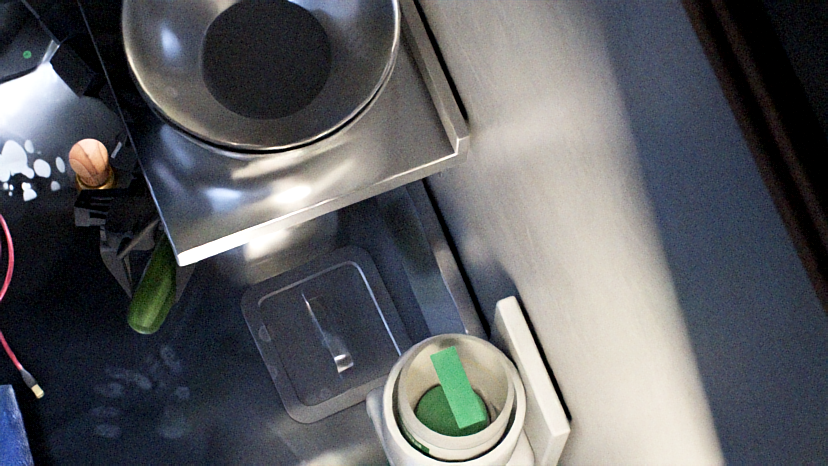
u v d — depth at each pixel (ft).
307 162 6.909
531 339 7.037
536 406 7.044
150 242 7.444
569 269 6.215
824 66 3.585
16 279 8.830
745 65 3.517
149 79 6.725
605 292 5.862
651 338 5.531
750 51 3.505
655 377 5.650
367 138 6.933
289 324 8.793
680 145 4.611
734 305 4.659
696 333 5.065
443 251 8.068
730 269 4.586
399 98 6.971
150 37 6.796
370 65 6.795
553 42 5.389
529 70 5.771
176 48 6.864
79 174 8.662
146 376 8.730
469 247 7.792
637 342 5.705
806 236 3.577
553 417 6.968
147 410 8.693
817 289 3.574
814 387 4.308
